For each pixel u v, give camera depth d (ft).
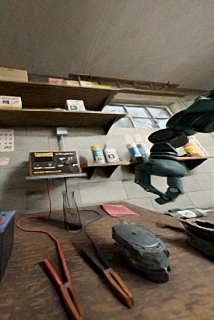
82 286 0.630
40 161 1.786
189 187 2.695
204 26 2.711
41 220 1.601
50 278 0.692
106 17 2.438
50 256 0.880
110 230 1.207
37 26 2.510
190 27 2.712
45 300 0.572
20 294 0.610
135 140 3.132
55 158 1.850
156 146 0.902
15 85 2.359
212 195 2.689
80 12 2.336
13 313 0.526
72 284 0.646
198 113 0.762
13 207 1.968
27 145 2.560
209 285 0.592
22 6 2.201
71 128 2.984
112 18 2.460
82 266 0.766
